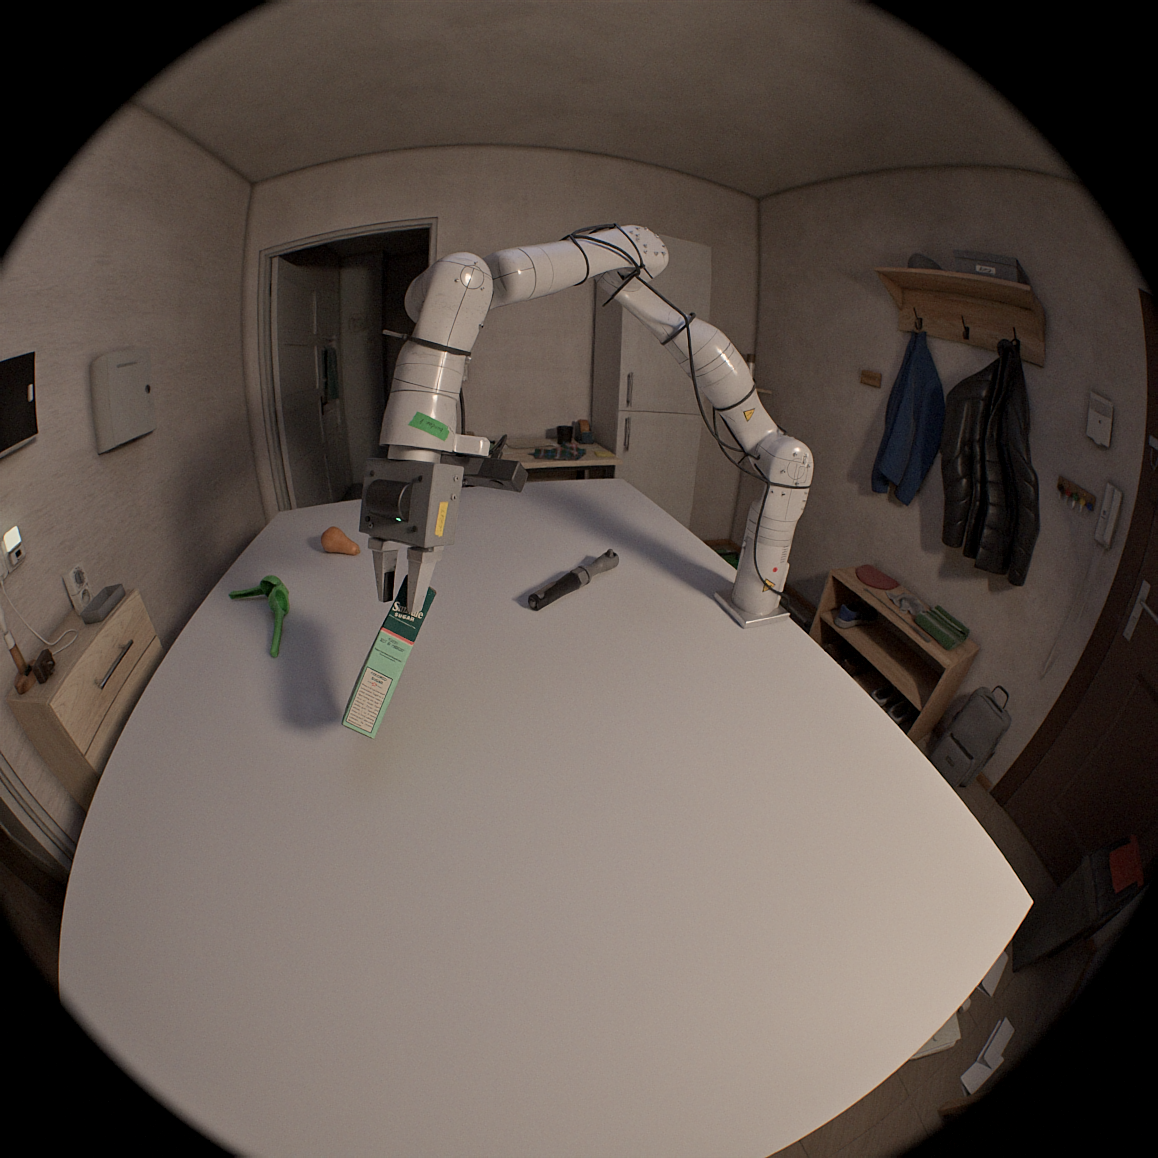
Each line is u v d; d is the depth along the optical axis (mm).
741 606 779
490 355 2022
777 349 2126
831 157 957
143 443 890
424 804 434
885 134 563
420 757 494
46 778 313
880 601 1431
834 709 563
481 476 480
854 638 1590
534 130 1227
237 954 211
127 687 574
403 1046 186
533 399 2203
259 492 1977
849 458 1802
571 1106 148
